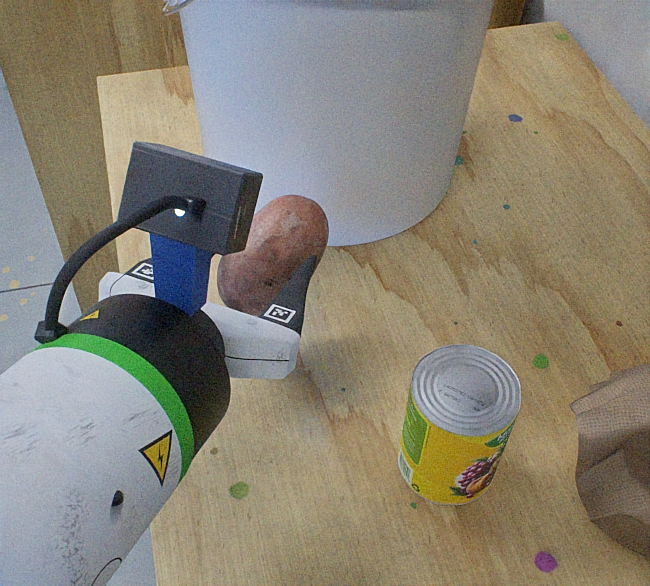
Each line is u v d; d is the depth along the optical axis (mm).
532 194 833
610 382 608
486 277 756
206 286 476
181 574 565
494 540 586
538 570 572
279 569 569
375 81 627
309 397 664
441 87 666
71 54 1035
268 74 631
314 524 591
